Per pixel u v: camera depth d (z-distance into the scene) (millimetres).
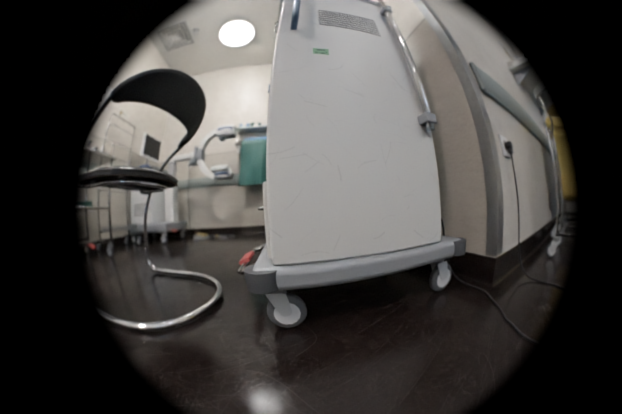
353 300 566
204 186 2441
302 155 391
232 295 594
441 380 178
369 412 151
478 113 449
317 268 386
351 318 457
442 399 136
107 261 651
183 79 391
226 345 311
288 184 385
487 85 434
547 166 717
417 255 437
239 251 1372
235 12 1243
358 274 402
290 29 377
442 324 344
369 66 429
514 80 628
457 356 221
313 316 479
